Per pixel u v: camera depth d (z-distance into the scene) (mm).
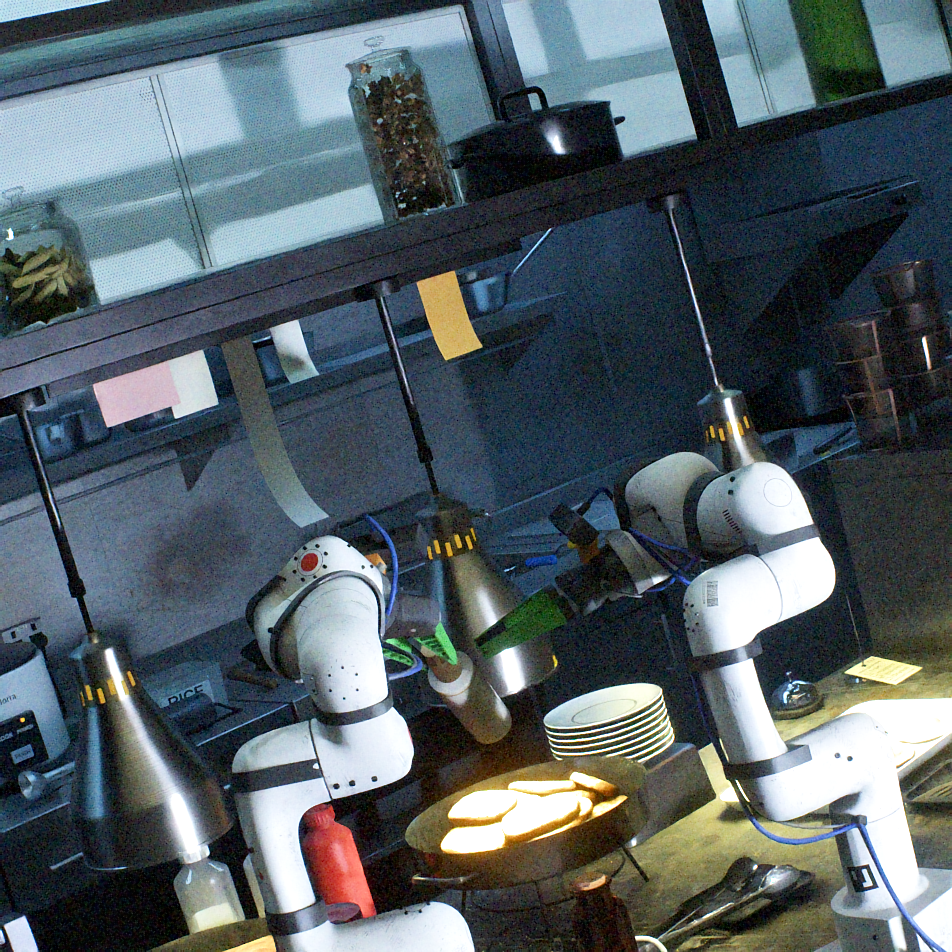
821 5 3148
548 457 5922
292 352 2827
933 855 2406
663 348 6249
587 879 2178
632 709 2828
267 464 2783
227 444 4910
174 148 2719
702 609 2031
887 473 3232
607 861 2733
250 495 5265
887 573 3296
